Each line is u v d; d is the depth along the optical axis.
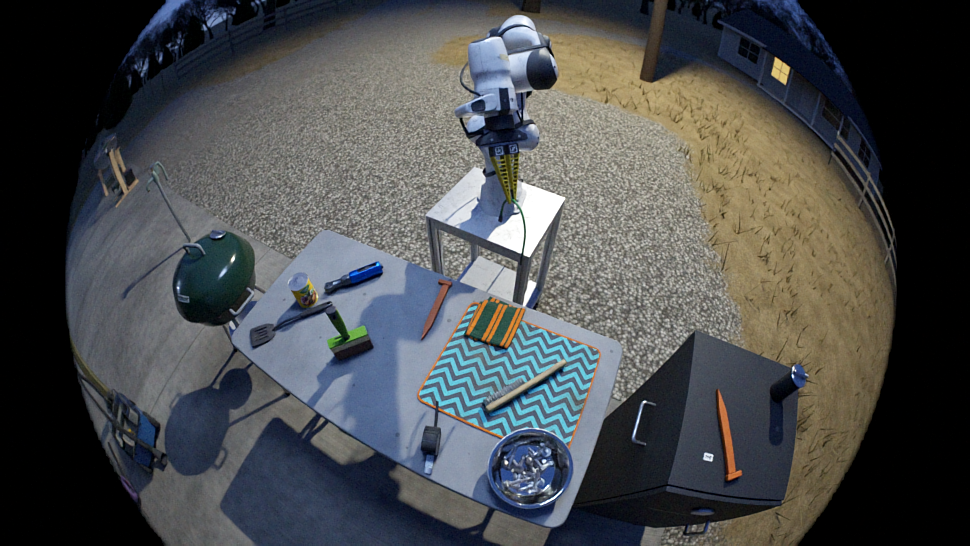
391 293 1.142
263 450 1.384
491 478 0.725
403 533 1.210
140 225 2.534
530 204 1.411
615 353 1.011
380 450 0.817
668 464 0.579
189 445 1.292
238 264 1.179
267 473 1.308
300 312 1.081
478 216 1.358
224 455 1.316
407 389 0.935
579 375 0.963
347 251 1.258
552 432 0.857
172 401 1.441
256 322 1.045
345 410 0.882
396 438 0.842
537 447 0.830
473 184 1.489
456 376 0.961
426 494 1.342
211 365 1.651
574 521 1.252
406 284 1.167
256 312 1.071
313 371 0.951
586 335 1.053
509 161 0.723
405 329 1.058
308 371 0.949
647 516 0.825
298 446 1.430
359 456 1.437
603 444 1.172
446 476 0.783
